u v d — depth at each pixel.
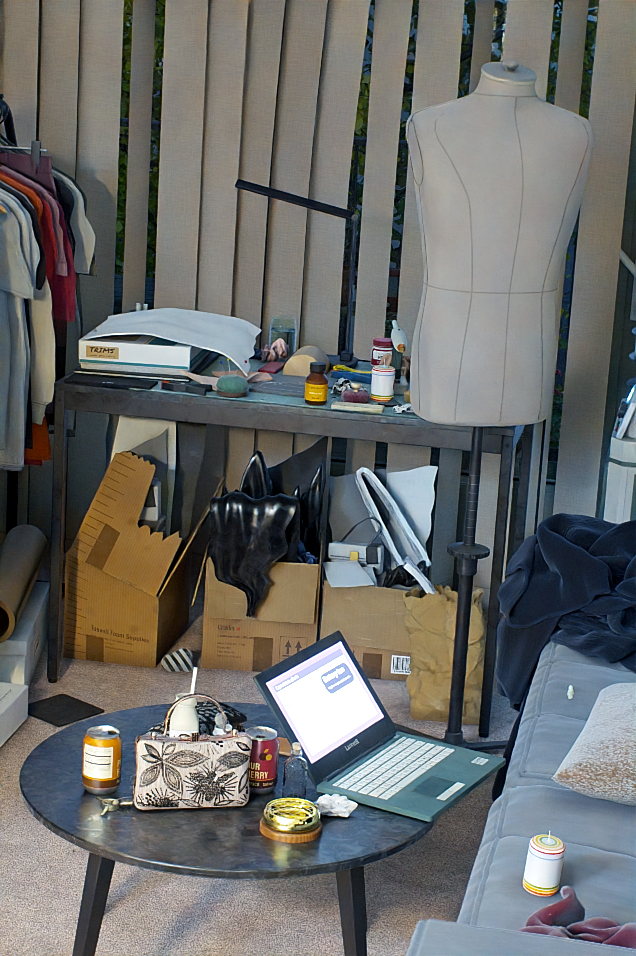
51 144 5.764
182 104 5.662
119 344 5.075
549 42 5.419
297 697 3.696
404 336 5.051
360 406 4.879
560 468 5.718
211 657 5.334
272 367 5.244
